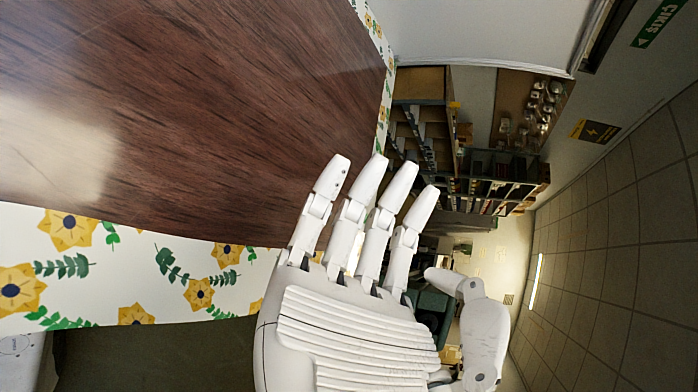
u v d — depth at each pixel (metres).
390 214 0.149
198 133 0.200
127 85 0.113
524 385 2.347
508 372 2.977
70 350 0.272
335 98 0.428
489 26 0.464
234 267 0.258
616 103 0.996
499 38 0.492
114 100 0.105
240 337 1.115
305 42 0.326
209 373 0.846
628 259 1.095
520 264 4.725
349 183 0.511
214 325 0.956
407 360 0.076
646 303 0.746
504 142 2.310
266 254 0.309
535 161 2.416
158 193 0.164
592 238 1.907
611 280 1.291
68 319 0.067
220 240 0.238
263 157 0.291
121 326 0.473
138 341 0.527
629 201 1.199
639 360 0.625
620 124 1.154
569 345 1.669
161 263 0.165
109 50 0.087
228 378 0.962
